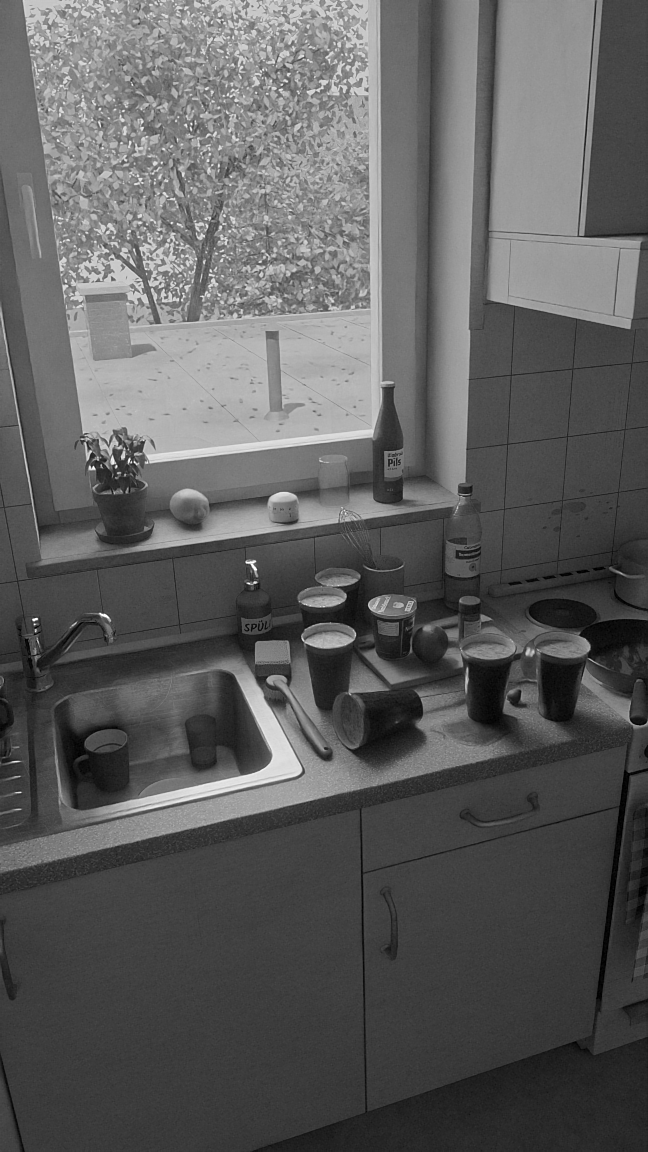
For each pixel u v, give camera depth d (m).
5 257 1.698
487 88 1.668
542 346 1.893
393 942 1.499
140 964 1.402
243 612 1.798
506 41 1.598
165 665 1.782
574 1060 1.907
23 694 1.701
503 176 1.676
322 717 1.594
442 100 1.792
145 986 1.422
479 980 1.671
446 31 1.735
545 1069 1.890
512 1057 1.789
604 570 2.123
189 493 1.856
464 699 1.634
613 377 1.976
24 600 1.740
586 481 2.055
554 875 1.630
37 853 1.287
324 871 1.452
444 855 1.524
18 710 1.655
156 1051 1.480
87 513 1.928
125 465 1.734
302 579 1.916
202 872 1.375
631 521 2.139
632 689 1.626
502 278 1.737
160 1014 1.453
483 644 1.569
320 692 1.600
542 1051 1.813
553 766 1.528
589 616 1.932
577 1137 1.754
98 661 1.811
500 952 1.661
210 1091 1.554
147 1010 1.442
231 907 1.418
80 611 1.784
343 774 1.437
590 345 1.928
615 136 1.425
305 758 1.481
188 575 1.829
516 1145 1.743
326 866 1.449
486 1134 1.765
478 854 1.549
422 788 1.438
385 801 1.424
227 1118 1.593
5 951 1.268
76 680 1.738
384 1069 1.679
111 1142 1.524
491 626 1.864
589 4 1.368
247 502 2.006
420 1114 1.807
